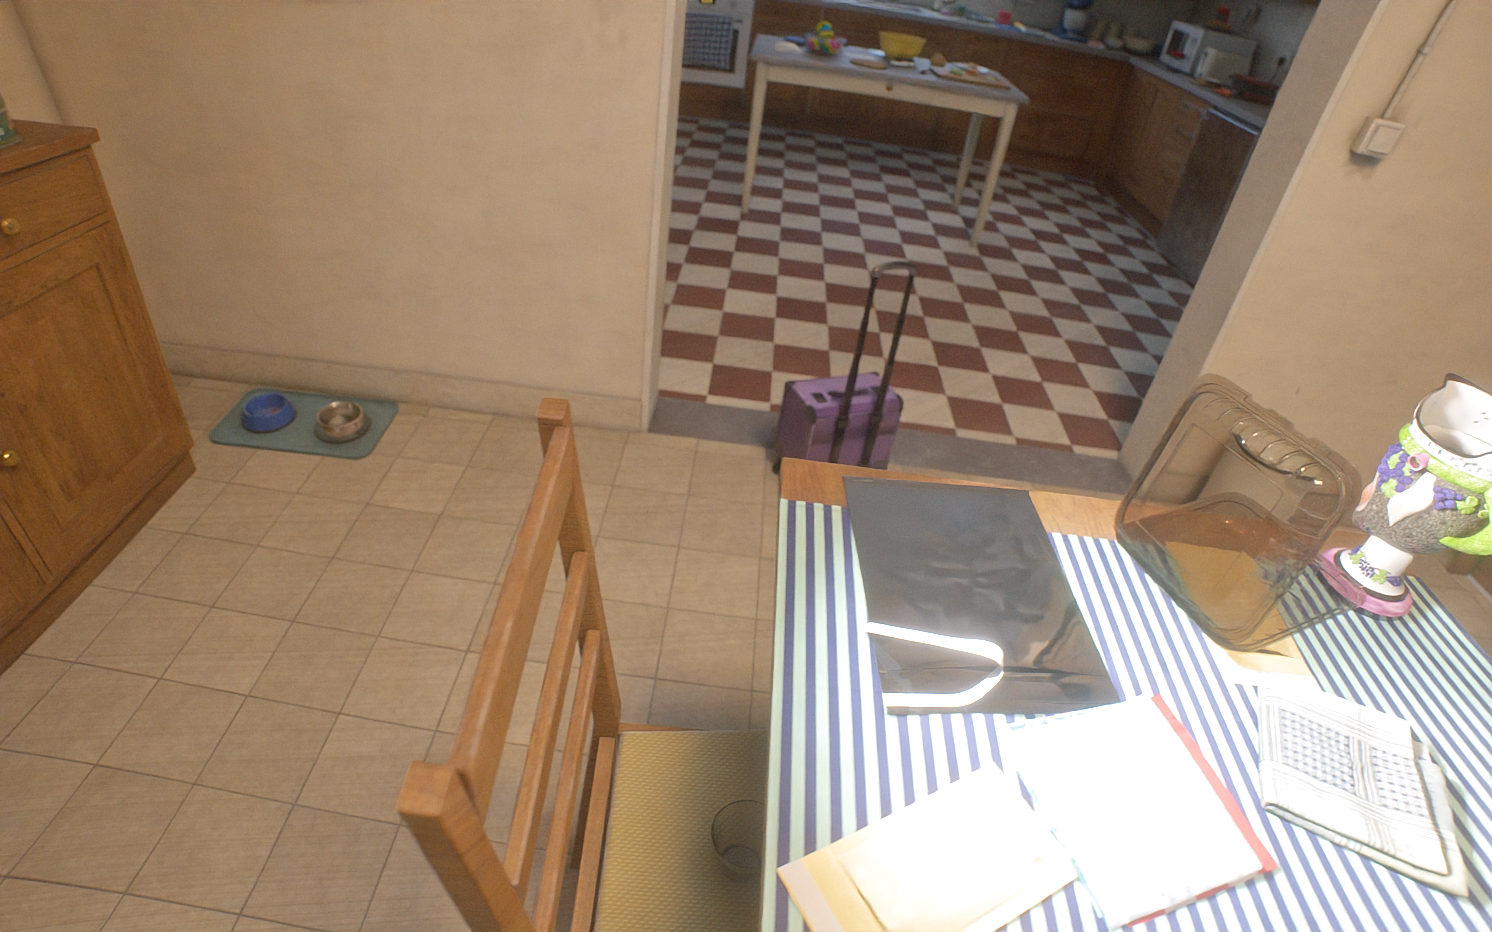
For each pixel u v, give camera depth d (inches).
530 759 24.45
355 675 60.47
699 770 38.36
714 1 188.03
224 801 50.39
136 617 61.42
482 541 74.39
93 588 63.09
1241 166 137.18
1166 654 31.80
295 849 48.66
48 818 47.51
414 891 47.82
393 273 80.86
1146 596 34.57
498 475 82.35
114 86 69.50
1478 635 78.91
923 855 23.42
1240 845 24.39
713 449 90.30
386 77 68.46
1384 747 27.68
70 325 57.02
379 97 69.61
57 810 47.99
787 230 148.50
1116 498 91.81
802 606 31.97
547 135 71.39
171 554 67.51
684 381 101.17
